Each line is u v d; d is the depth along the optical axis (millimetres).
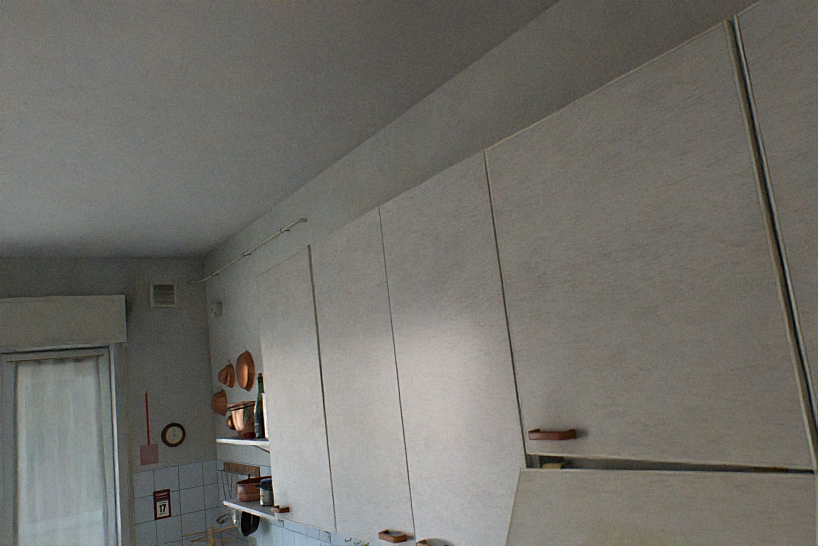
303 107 2233
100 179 2704
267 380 2632
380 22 1755
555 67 1761
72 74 1841
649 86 1139
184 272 4360
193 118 2220
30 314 3772
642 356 1156
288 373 2456
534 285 1376
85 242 3682
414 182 2327
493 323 1486
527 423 1397
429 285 1693
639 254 1159
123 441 3961
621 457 1194
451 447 1620
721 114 1030
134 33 1674
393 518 1848
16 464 3716
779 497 943
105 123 2181
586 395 1262
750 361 995
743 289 1003
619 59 1587
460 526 1593
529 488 1329
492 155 1484
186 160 2601
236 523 3919
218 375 3977
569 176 1293
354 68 1996
